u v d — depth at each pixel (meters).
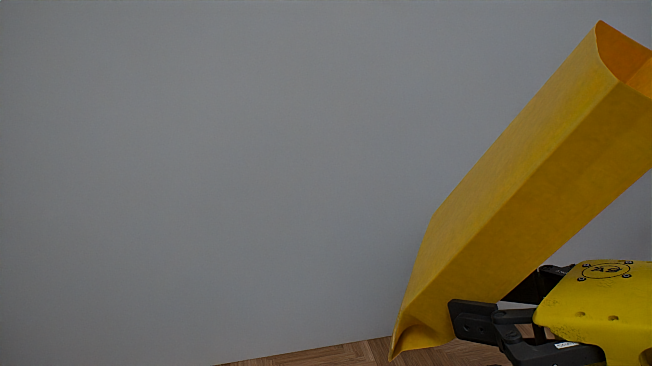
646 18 0.710
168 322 0.726
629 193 0.807
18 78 0.583
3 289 0.663
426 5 0.645
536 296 0.387
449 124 0.706
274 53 0.628
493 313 0.337
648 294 0.285
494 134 0.725
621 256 0.848
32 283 0.668
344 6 0.626
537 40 0.690
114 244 0.671
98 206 0.650
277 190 0.690
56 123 0.607
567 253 0.823
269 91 0.643
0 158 0.608
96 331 0.709
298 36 0.627
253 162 0.670
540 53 0.697
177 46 0.604
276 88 0.643
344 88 0.660
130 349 0.728
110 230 0.664
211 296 0.725
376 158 0.702
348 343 0.798
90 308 0.695
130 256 0.681
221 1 0.597
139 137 0.631
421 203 0.740
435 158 0.720
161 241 0.682
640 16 0.707
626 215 0.820
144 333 0.724
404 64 0.665
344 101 0.666
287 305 0.754
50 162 0.621
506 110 0.716
